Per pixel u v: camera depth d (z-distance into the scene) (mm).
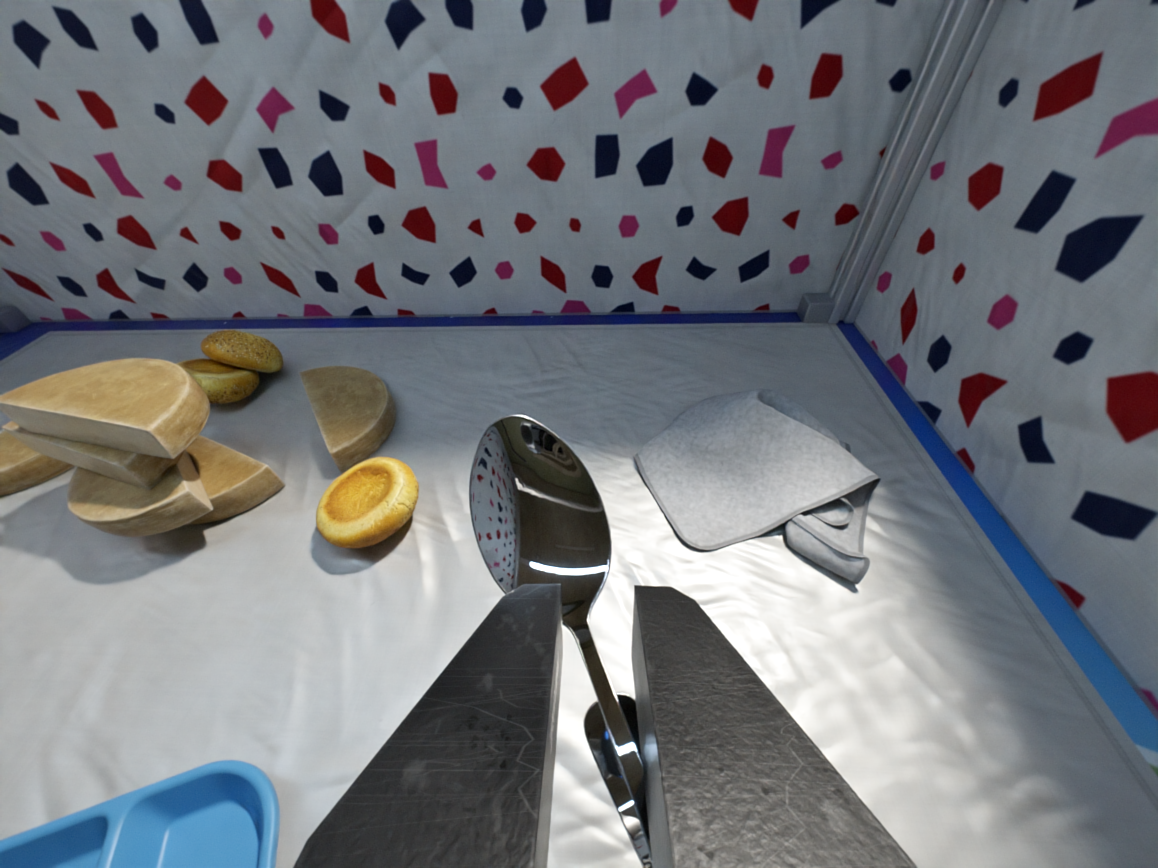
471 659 93
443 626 287
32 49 397
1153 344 238
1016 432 317
